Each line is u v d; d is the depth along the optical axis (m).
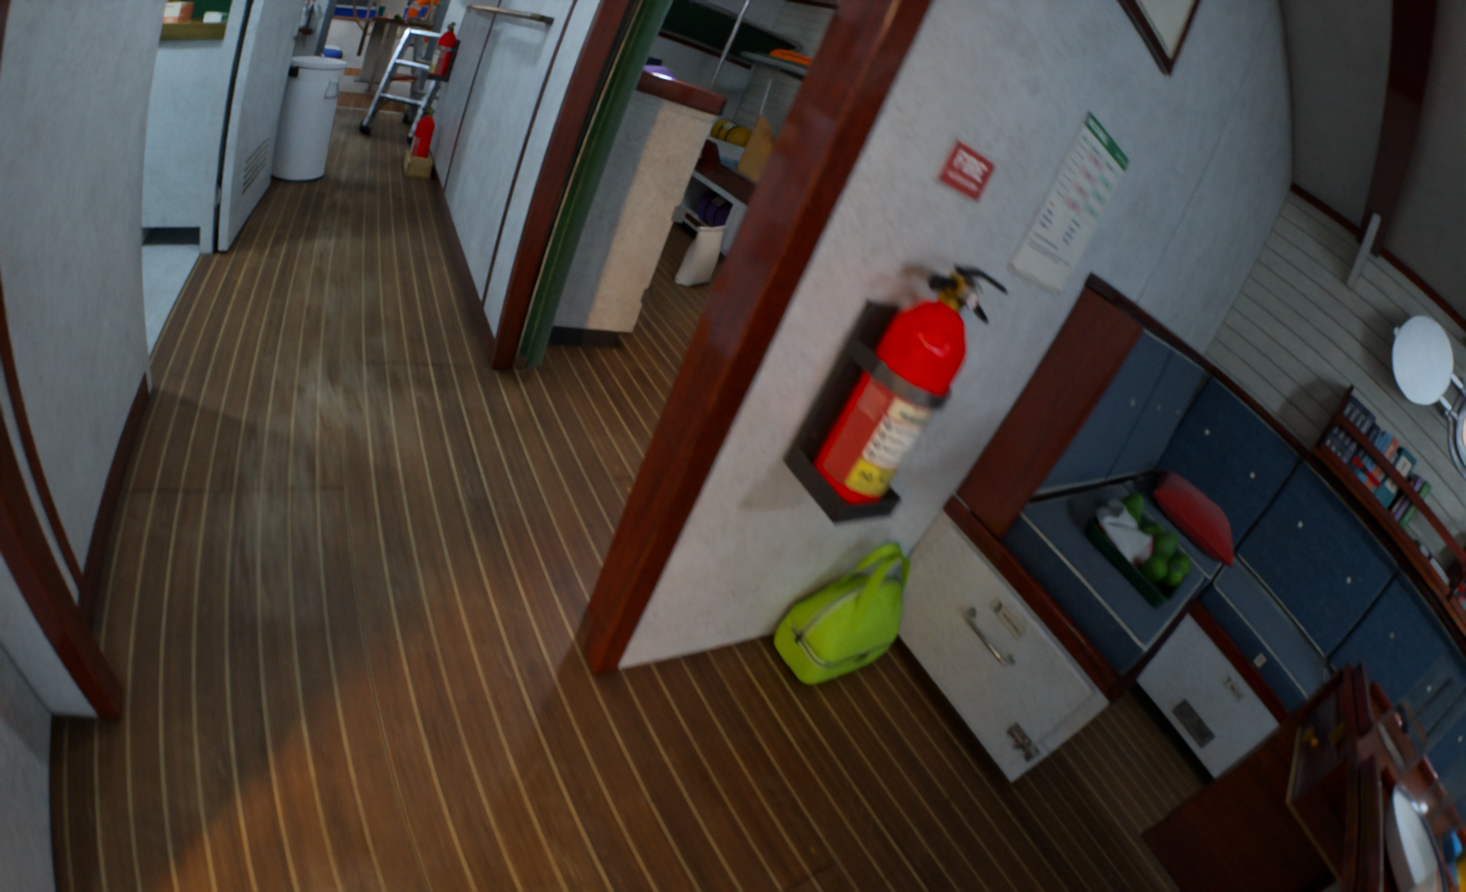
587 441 1.625
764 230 0.673
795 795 0.996
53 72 0.322
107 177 0.612
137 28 0.525
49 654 0.425
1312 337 1.484
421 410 1.452
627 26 1.288
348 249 1.977
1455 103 0.423
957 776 1.139
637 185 1.742
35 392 0.465
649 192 1.776
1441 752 0.782
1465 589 0.834
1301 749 0.590
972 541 1.265
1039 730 1.082
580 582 1.231
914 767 1.130
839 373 0.822
